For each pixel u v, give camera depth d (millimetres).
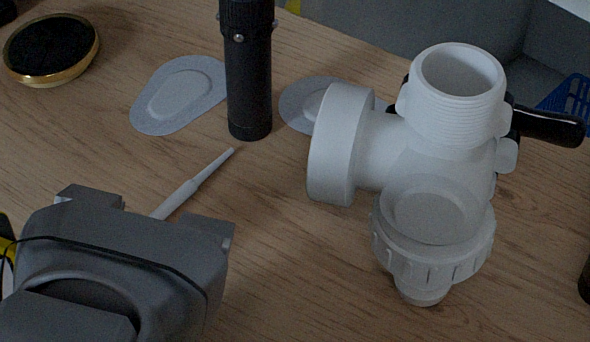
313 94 591
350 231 529
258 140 562
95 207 355
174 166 539
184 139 554
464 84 418
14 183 512
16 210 500
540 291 524
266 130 561
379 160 418
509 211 557
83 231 327
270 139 564
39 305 250
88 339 246
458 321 503
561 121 456
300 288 500
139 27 613
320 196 425
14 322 240
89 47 573
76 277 279
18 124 541
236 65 511
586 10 662
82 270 280
